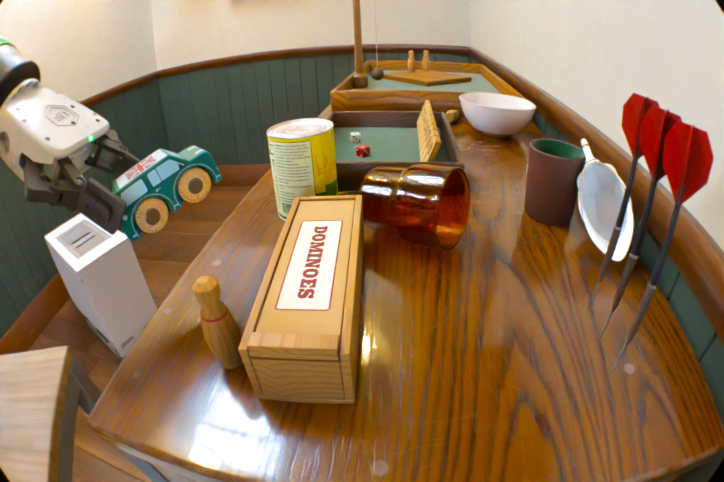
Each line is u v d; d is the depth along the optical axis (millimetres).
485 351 271
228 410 234
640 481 151
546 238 396
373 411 234
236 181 2534
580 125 538
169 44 2078
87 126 265
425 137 562
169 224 2149
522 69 932
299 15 1928
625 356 243
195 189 304
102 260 1115
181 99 2281
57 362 298
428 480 187
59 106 250
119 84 1831
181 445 205
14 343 1115
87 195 241
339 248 307
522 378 245
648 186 340
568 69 602
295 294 261
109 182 1881
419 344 283
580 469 173
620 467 164
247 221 456
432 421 224
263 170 2464
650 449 167
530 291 325
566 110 603
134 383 246
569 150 417
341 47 1988
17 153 206
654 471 151
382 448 209
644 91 348
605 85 459
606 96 462
